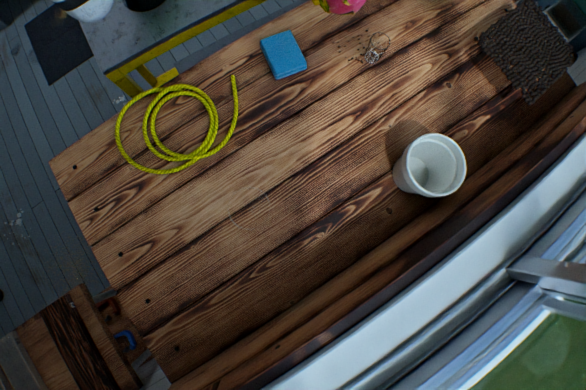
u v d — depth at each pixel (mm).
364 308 327
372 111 516
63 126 1410
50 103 1429
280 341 374
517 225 328
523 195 340
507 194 346
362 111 516
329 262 480
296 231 486
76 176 500
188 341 462
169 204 493
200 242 484
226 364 393
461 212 389
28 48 1480
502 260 322
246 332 464
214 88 522
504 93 523
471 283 319
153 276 476
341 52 532
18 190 1365
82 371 583
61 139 1401
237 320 467
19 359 584
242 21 1488
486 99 520
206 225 488
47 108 1425
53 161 504
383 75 526
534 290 283
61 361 603
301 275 477
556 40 468
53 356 604
